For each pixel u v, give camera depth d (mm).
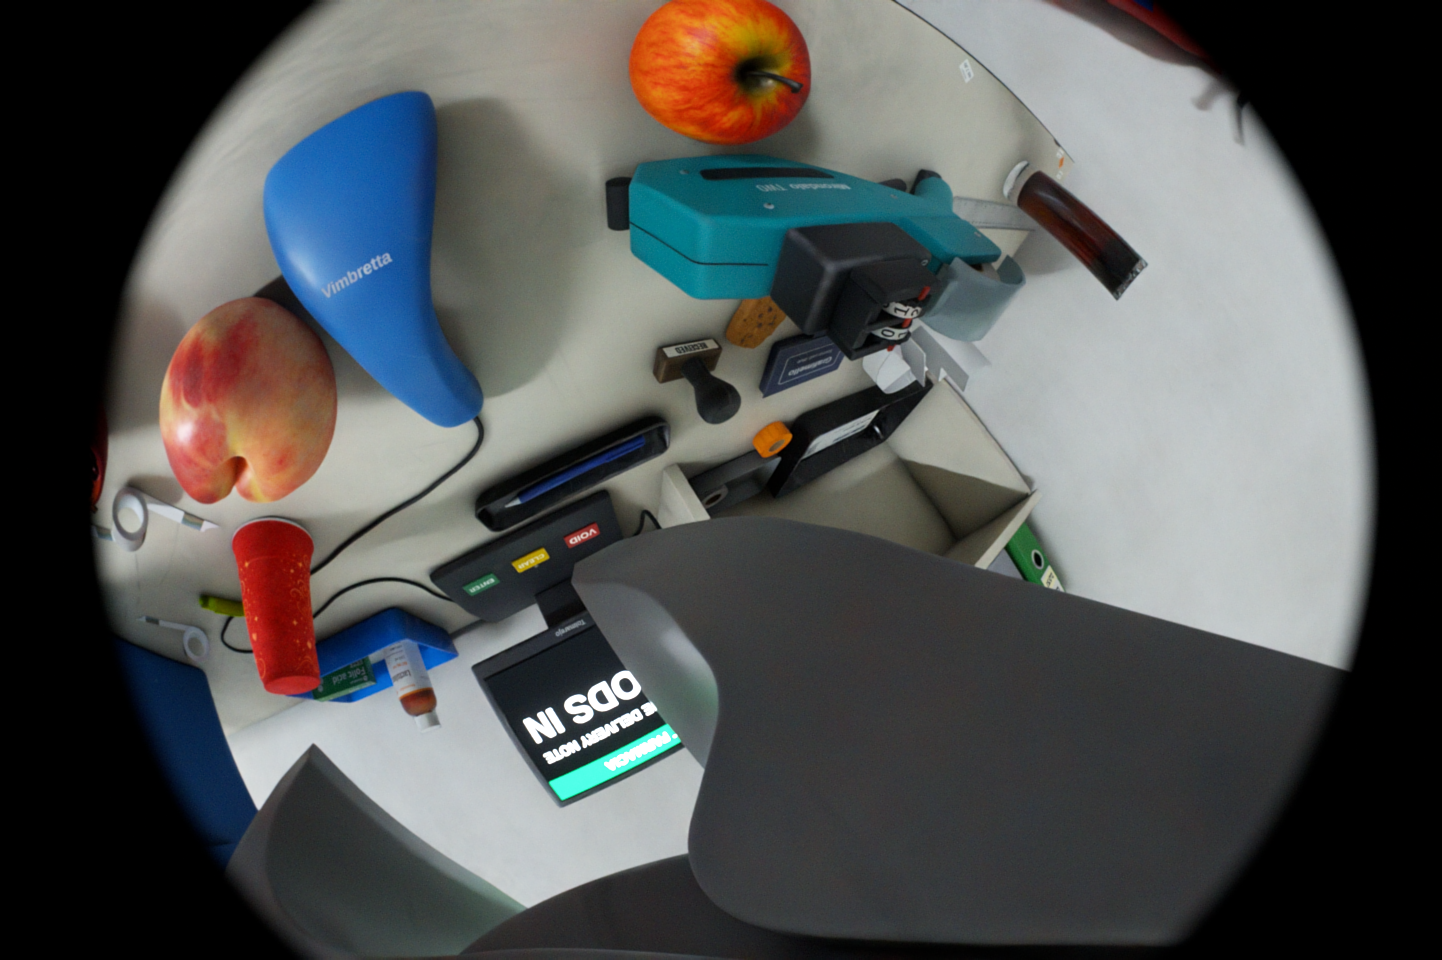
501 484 297
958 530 758
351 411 154
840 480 768
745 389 408
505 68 73
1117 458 457
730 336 303
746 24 65
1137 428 408
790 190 144
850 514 737
